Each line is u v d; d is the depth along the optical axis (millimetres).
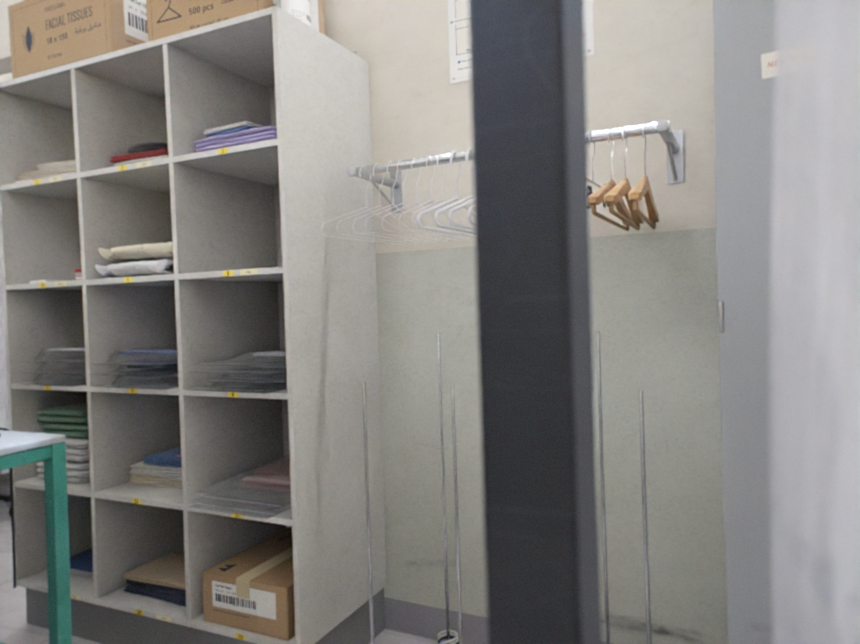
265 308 2174
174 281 1964
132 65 1992
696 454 1666
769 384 1221
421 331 2003
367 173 1784
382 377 2071
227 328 2015
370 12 2045
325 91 1841
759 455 1233
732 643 1266
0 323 3386
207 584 1852
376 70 2042
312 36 1792
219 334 1985
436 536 2004
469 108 1908
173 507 1885
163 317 2279
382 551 2069
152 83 2150
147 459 2088
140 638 2001
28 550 2245
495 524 201
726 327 1250
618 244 1733
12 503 1713
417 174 1991
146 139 2234
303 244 1735
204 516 1920
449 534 1984
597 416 1773
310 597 1734
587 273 209
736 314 1241
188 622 1869
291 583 1756
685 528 1684
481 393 202
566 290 190
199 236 1922
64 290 2372
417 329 2009
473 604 1957
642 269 1708
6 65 2939
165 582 1997
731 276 1243
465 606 1969
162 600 2009
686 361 1669
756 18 1212
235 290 2050
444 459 1983
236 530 2036
